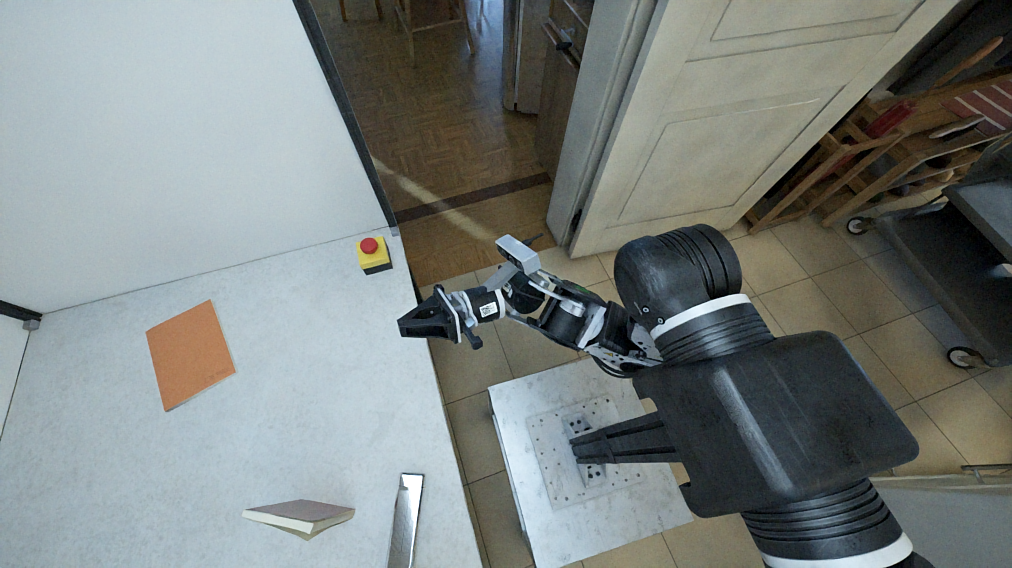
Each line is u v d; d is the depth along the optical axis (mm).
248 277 900
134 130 578
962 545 769
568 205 1536
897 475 1297
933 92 1600
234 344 822
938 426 1409
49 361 808
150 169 640
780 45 945
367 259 857
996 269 1578
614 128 1107
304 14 503
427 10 2776
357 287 884
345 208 863
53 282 789
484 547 1249
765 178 1481
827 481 248
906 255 1592
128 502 684
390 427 739
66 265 761
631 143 1141
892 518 263
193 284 892
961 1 1223
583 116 1209
